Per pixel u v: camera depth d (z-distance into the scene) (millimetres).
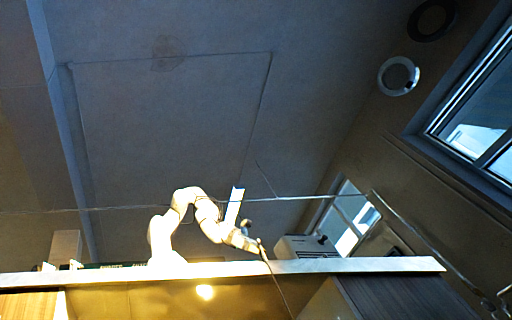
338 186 3971
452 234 2555
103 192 4220
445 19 2405
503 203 2243
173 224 1337
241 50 2919
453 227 2542
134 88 3168
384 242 3203
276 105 3340
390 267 900
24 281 926
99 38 2817
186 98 3259
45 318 859
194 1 2621
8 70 2526
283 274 910
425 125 2846
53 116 2838
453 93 2608
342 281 897
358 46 2919
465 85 2544
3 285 920
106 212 4514
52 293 917
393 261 914
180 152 3764
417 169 2791
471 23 2334
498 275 2282
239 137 3627
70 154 3451
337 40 2875
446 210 2582
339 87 3208
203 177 4067
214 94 3233
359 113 3407
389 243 3144
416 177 2806
